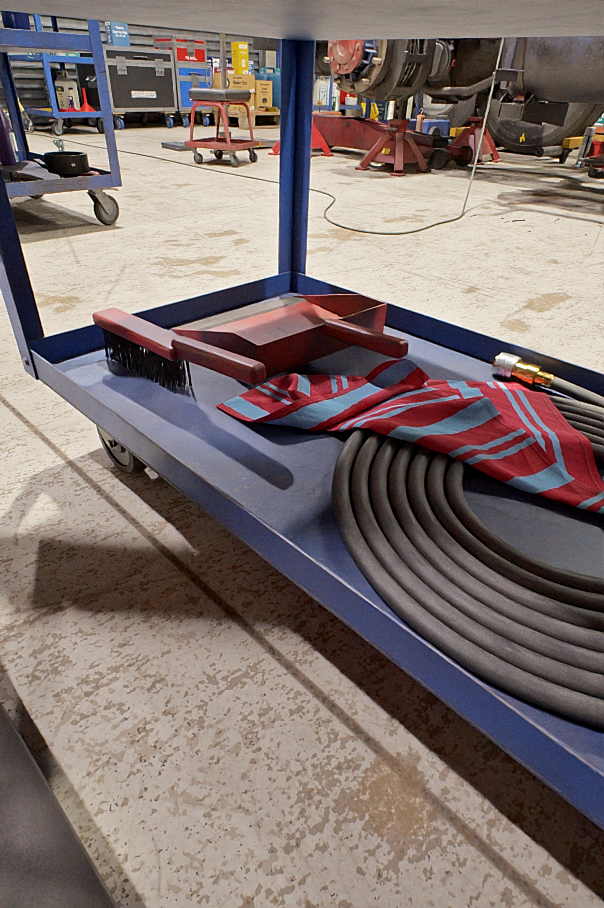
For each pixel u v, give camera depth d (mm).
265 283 890
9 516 637
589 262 1665
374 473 486
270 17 467
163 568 578
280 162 808
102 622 519
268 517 454
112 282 1355
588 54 1991
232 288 843
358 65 2599
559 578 391
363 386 635
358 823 386
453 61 2760
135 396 616
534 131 4131
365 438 542
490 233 1948
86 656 488
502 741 302
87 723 438
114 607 534
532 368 654
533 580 386
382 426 533
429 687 332
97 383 639
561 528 455
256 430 566
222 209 2139
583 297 1382
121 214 2003
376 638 351
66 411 837
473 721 314
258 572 578
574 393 629
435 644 348
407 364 643
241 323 798
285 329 786
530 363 685
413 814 391
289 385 631
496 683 327
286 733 437
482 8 362
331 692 467
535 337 1149
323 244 1738
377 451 531
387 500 457
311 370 687
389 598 373
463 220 2120
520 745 292
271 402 612
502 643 341
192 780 405
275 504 469
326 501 474
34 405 848
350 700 462
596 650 346
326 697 463
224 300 842
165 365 616
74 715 443
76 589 551
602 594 385
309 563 373
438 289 1396
